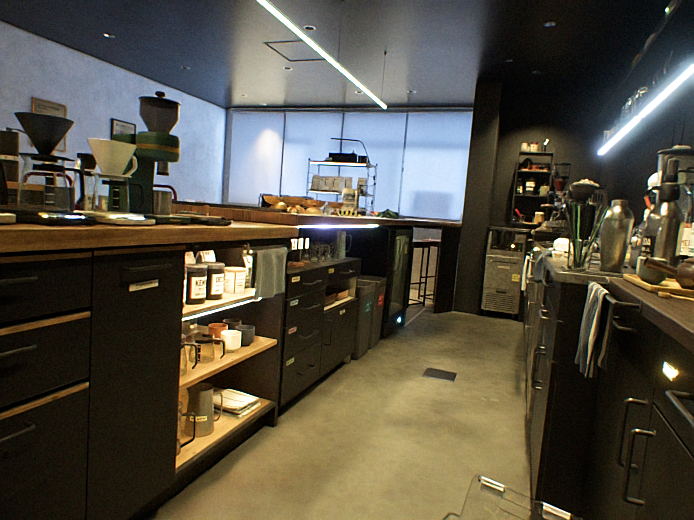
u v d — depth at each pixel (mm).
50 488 1035
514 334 4186
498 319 4785
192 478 1634
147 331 1262
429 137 6063
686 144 2285
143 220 1236
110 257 1121
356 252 3687
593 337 1071
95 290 1091
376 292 3332
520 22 3290
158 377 1321
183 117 6319
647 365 915
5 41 4124
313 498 1588
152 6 3514
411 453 1942
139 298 1222
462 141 5921
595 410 1367
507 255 4767
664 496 746
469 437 2126
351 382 2696
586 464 1409
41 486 1014
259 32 3873
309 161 6251
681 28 2095
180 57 4731
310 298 2283
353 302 2905
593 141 4923
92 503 1149
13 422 941
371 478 1735
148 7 3538
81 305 1060
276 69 4886
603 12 3042
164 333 1325
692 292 1037
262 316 2058
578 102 4949
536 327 2156
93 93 4997
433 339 3794
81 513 1121
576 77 4386
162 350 1324
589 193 3775
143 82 5615
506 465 1905
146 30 4034
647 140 3063
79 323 1060
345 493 1631
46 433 1012
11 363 924
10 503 953
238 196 7132
